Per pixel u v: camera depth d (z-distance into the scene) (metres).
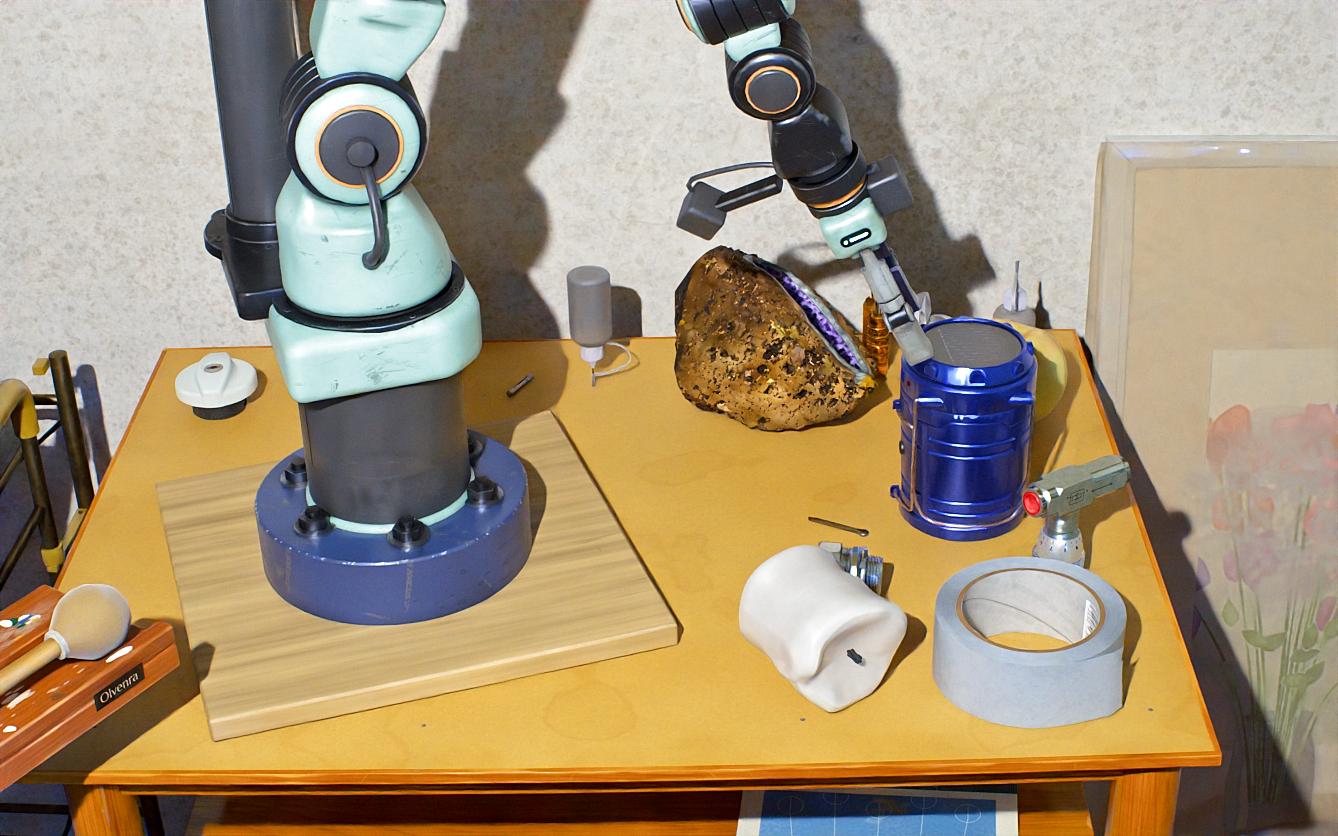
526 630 1.230
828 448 1.439
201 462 1.444
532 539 1.316
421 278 1.178
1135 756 1.136
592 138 1.567
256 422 1.491
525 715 1.185
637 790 1.188
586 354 1.503
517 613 1.245
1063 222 1.596
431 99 1.553
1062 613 1.225
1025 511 1.361
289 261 1.176
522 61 1.537
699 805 1.435
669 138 1.566
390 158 1.138
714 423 1.473
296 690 1.182
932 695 1.192
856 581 1.182
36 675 1.095
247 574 1.288
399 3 1.108
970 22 1.516
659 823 1.420
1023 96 1.544
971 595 1.212
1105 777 1.183
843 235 1.196
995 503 1.318
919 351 1.251
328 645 1.220
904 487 1.345
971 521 1.322
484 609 1.250
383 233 1.141
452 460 1.249
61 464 1.718
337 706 1.181
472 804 1.441
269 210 1.255
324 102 1.119
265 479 1.300
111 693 1.084
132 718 1.189
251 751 1.161
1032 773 1.181
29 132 1.568
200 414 1.496
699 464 1.425
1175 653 1.219
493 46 1.531
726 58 1.149
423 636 1.226
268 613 1.250
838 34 1.523
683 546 1.336
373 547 1.229
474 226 1.605
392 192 1.160
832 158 1.172
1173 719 1.164
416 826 1.422
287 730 1.177
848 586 1.169
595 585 1.269
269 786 1.188
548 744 1.162
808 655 1.147
